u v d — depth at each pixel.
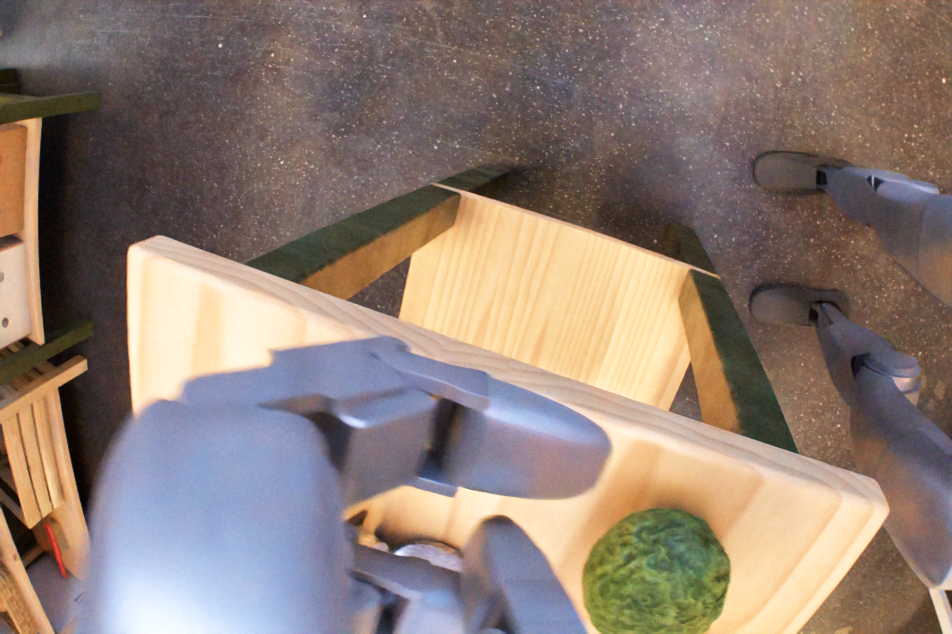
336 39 0.994
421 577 0.142
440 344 0.261
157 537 0.056
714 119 0.872
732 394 0.365
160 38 1.085
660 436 0.233
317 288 0.396
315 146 1.081
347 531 0.152
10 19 1.190
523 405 0.126
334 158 1.079
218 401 0.088
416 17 0.944
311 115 1.061
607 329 0.717
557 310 0.727
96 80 1.170
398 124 1.024
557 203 0.998
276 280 0.281
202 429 0.075
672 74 0.866
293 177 1.116
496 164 1.003
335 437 0.103
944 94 0.703
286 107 1.068
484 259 0.730
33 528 1.812
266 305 0.262
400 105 1.010
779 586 0.240
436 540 0.282
